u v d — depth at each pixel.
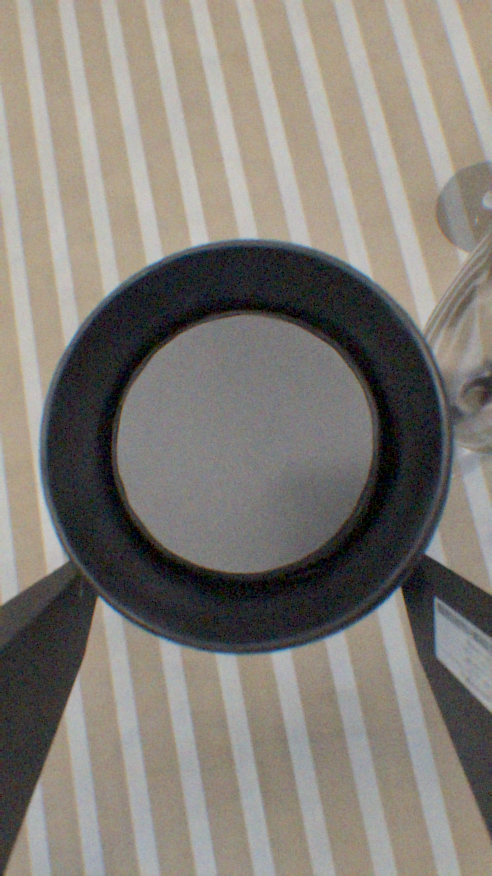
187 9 0.386
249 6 0.379
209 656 0.315
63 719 0.321
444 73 0.350
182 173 0.366
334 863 0.289
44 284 0.368
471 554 0.303
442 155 0.342
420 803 0.288
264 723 0.305
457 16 0.355
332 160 0.352
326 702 0.302
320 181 0.351
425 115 0.347
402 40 0.358
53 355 0.359
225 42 0.377
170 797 0.306
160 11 0.389
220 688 0.311
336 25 0.367
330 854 0.290
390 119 0.350
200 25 0.382
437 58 0.352
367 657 0.303
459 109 0.345
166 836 0.303
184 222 0.360
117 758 0.313
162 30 0.386
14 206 0.381
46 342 0.361
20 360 0.362
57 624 0.101
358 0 0.367
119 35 0.391
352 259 0.340
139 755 0.312
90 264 0.365
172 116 0.374
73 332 0.359
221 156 0.364
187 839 0.301
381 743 0.295
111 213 0.369
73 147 0.381
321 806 0.294
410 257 0.334
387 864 0.286
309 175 0.353
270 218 0.352
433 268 0.331
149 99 0.379
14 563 0.340
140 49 0.386
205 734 0.309
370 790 0.292
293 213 0.350
